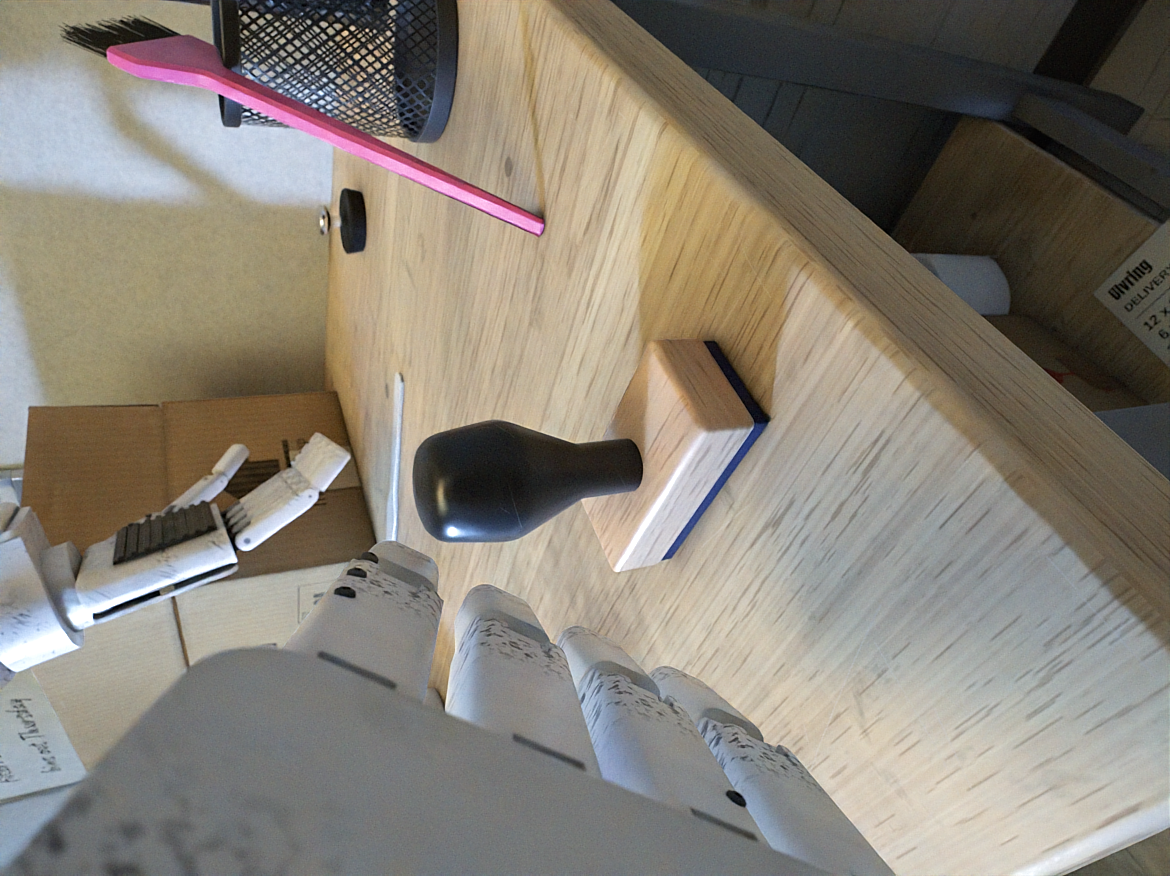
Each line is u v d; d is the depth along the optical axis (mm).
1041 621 118
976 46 802
